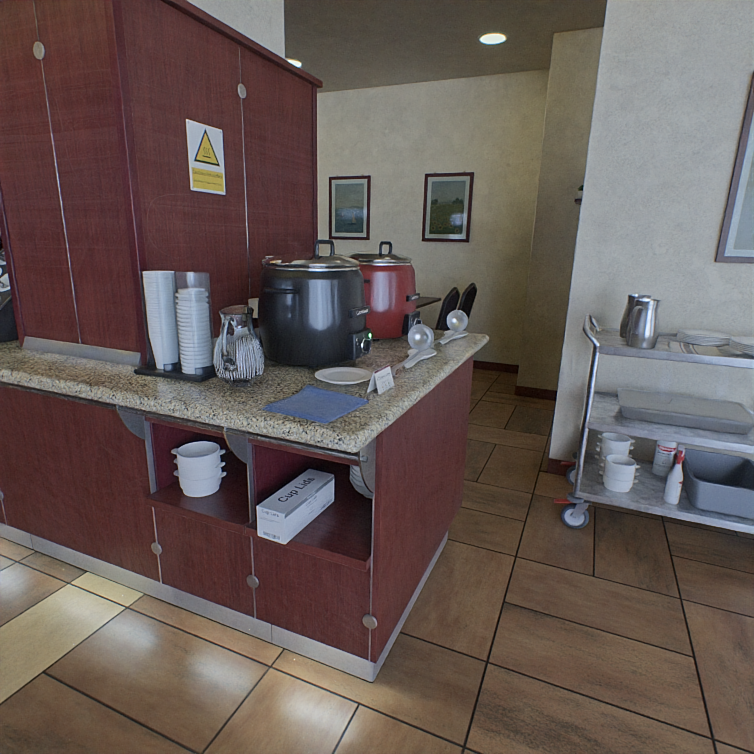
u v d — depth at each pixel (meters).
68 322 1.602
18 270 1.640
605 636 1.700
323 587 1.374
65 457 1.709
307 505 1.398
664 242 2.426
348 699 1.446
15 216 1.584
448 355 1.742
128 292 1.465
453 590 1.907
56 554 2.022
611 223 2.497
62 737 1.315
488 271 5.028
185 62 1.482
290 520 1.327
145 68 1.361
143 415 1.376
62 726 1.344
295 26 3.653
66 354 1.614
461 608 1.814
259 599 1.488
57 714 1.378
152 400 1.208
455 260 5.134
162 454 1.581
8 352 1.634
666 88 2.282
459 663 1.576
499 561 2.088
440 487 1.794
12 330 1.807
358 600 1.335
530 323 4.213
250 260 1.877
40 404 1.694
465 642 1.660
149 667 1.535
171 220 1.510
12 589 1.857
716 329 2.425
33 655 1.568
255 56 1.758
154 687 1.467
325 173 5.478
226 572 1.519
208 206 1.643
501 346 5.154
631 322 2.083
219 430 1.274
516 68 4.413
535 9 3.302
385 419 1.125
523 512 2.476
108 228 1.436
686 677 1.545
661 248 2.437
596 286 2.592
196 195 1.589
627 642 1.676
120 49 1.278
